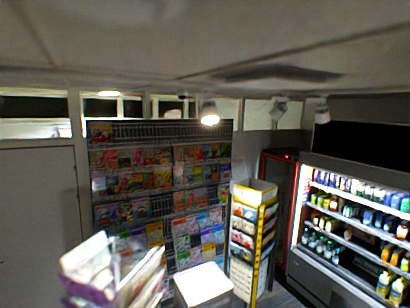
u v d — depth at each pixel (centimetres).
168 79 134.5
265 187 200.9
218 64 83.4
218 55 68.6
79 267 113.9
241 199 188.2
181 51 64.7
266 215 181.5
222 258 321.8
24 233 221.5
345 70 88.2
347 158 229.0
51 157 220.0
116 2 28.0
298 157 295.0
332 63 75.3
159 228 287.5
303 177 283.8
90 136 231.4
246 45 56.6
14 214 214.5
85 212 246.7
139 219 267.1
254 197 178.9
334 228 281.3
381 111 292.4
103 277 129.5
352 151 224.3
